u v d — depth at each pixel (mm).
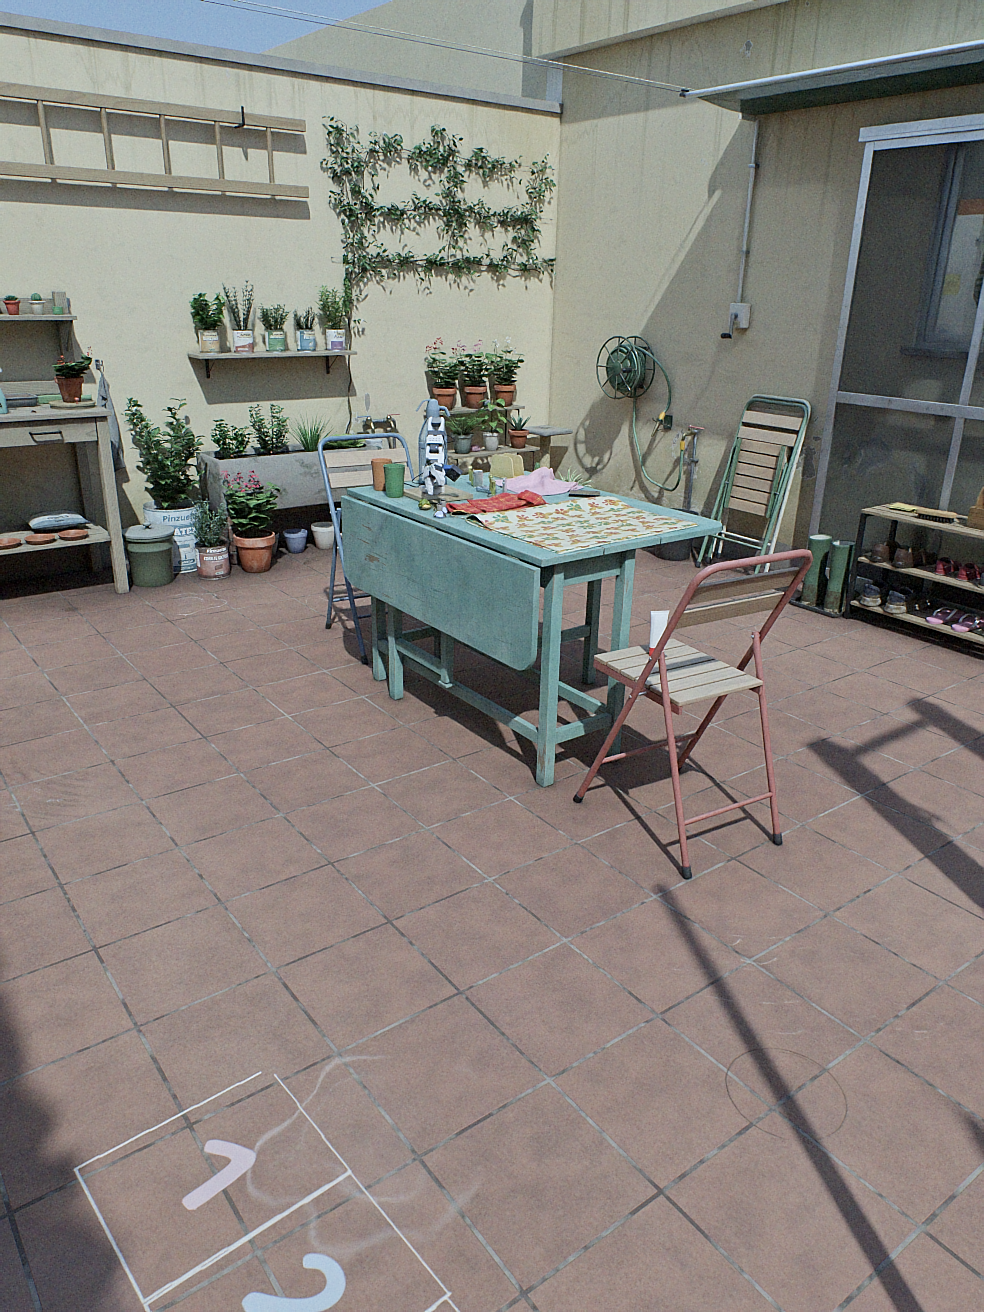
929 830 2729
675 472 5639
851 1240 1546
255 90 4708
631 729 3303
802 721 3396
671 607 4567
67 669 3689
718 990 2088
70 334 4412
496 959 2167
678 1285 1470
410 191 5359
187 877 2434
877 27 4170
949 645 4162
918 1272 1498
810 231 4624
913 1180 1653
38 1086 1800
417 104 5228
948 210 4134
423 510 3091
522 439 5970
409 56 6866
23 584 4672
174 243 4700
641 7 5002
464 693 3168
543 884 2441
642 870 2509
